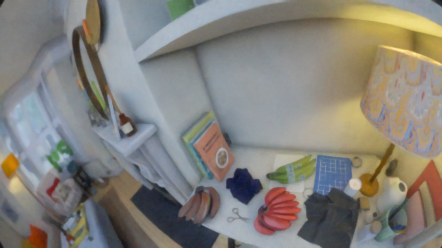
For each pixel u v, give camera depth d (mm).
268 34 406
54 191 941
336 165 469
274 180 526
